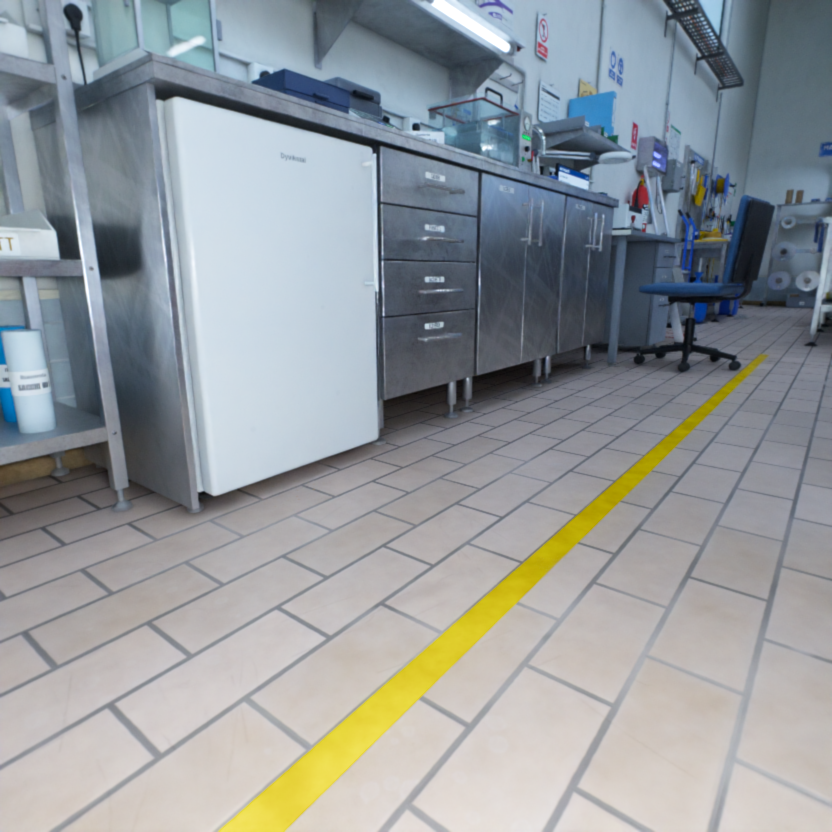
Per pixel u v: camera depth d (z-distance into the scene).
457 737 0.628
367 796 0.557
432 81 2.455
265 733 0.634
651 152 4.654
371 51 2.142
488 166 1.840
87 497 1.307
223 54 1.650
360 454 1.615
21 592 0.916
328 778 0.577
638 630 0.816
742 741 0.622
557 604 0.880
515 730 0.637
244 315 1.194
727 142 7.482
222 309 1.149
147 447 1.266
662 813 0.539
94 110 1.118
